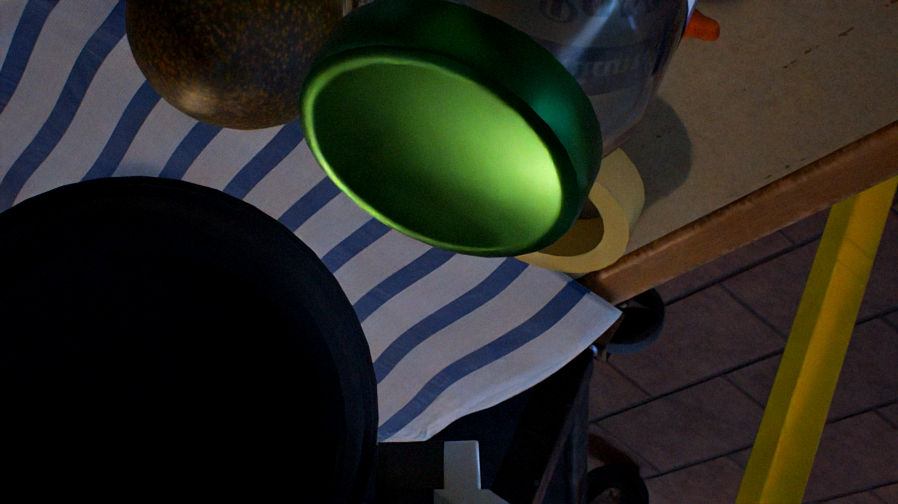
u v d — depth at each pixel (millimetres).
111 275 213
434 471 226
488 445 2347
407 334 775
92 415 213
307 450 216
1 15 692
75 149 759
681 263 660
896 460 2337
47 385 212
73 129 746
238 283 214
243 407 215
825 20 533
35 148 772
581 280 699
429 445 233
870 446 2335
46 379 212
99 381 213
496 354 753
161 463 214
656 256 663
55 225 211
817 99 561
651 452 2578
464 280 720
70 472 213
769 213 616
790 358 1208
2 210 826
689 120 594
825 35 538
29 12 686
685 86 581
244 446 215
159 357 214
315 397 214
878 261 2019
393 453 231
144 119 718
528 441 2063
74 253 210
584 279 697
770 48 551
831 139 574
